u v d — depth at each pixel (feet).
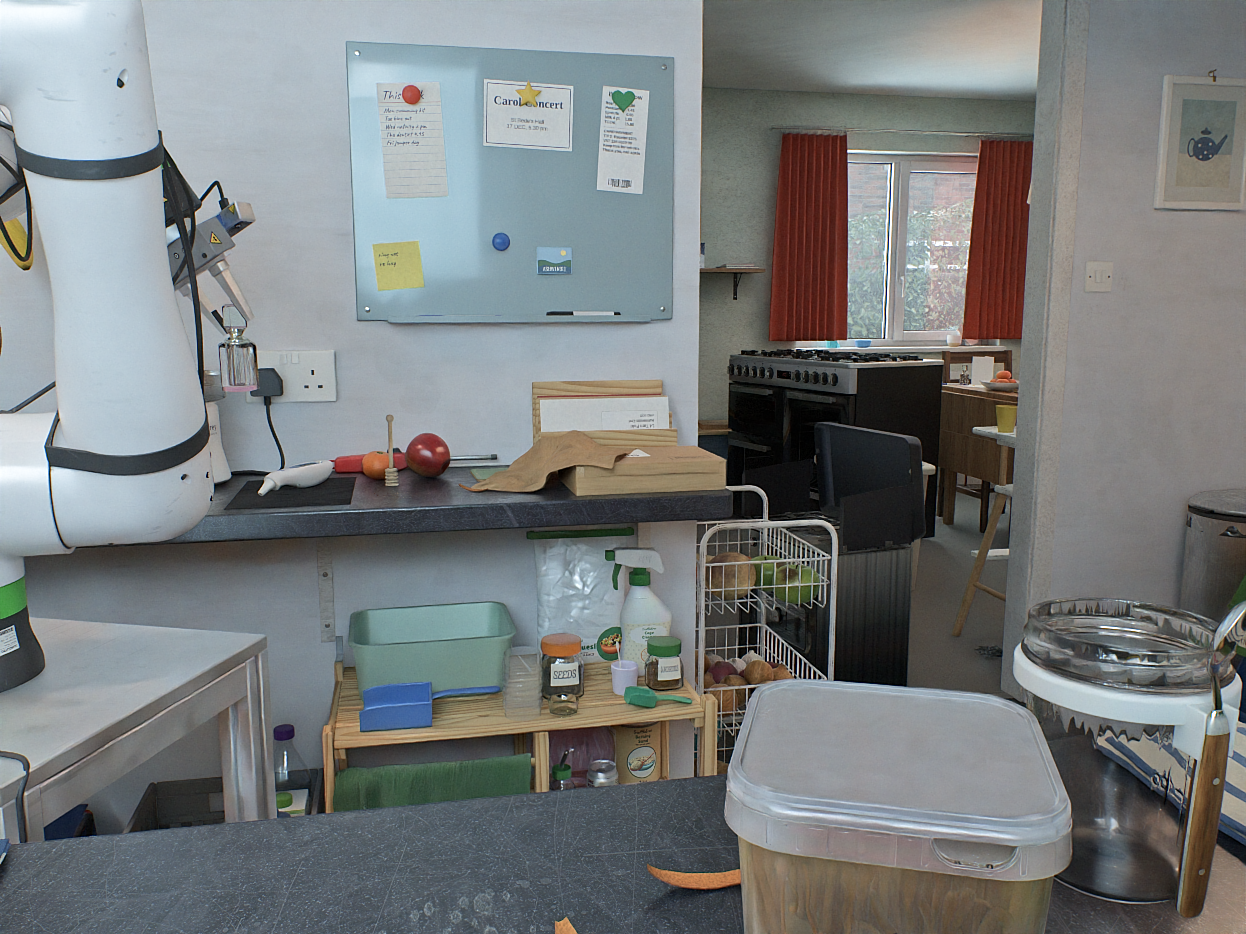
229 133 5.330
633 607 5.603
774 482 11.225
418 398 5.737
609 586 5.838
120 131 2.602
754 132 20.124
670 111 5.751
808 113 20.286
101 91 2.527
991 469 16.240
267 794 3.715
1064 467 9.791
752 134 20.122
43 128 2.539
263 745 3.685
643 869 1.615
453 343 5.730
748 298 20.621
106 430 2.977
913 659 11.302
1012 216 21.119
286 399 5.560
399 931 1.457
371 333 5.631
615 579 5.597
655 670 5.445
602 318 5.731
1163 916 1.489
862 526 9.573
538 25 5.561
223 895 1.546
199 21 5.221
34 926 1.470
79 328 2.845
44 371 5.325
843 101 20.393
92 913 1.501
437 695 5.068
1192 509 9.598
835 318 20.782
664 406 5.754
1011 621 10.187
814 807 1.146
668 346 5.985
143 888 1.565
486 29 5.509
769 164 20.284
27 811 2.603
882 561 9.772
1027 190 21.110
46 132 2.543
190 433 3.139
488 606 5.925
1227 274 9.829
